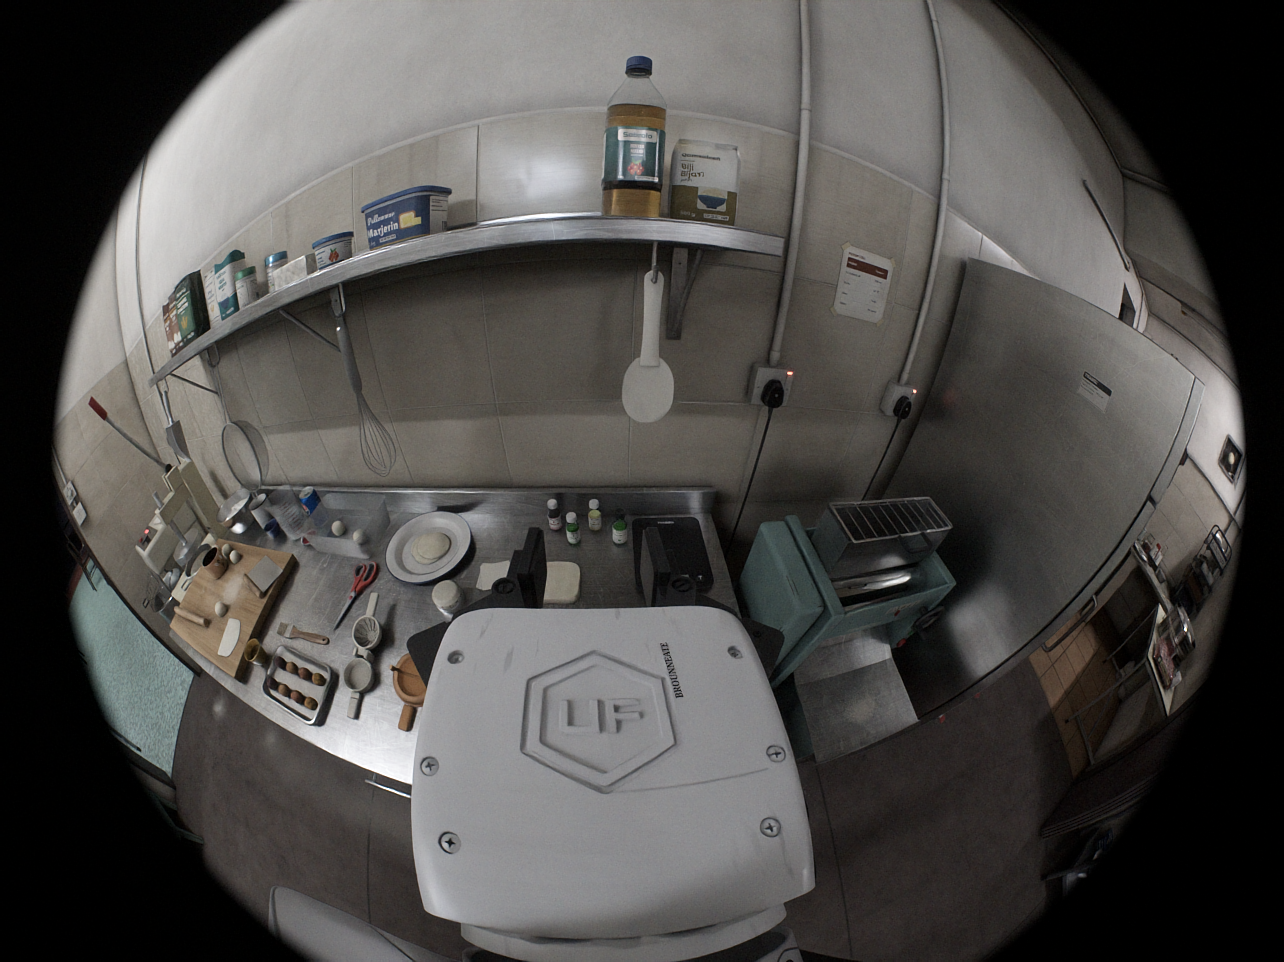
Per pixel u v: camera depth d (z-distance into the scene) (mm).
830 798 825
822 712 589
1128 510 171
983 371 541
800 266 578
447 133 350
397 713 423
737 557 1106
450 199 440
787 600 556
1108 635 837
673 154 359
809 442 847
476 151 390
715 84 345
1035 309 350
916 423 832
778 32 239
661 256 563
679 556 777
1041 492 397
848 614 512
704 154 354
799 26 217
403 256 310
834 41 228
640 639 95
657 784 54
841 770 917
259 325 459
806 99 336
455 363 646
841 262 568
